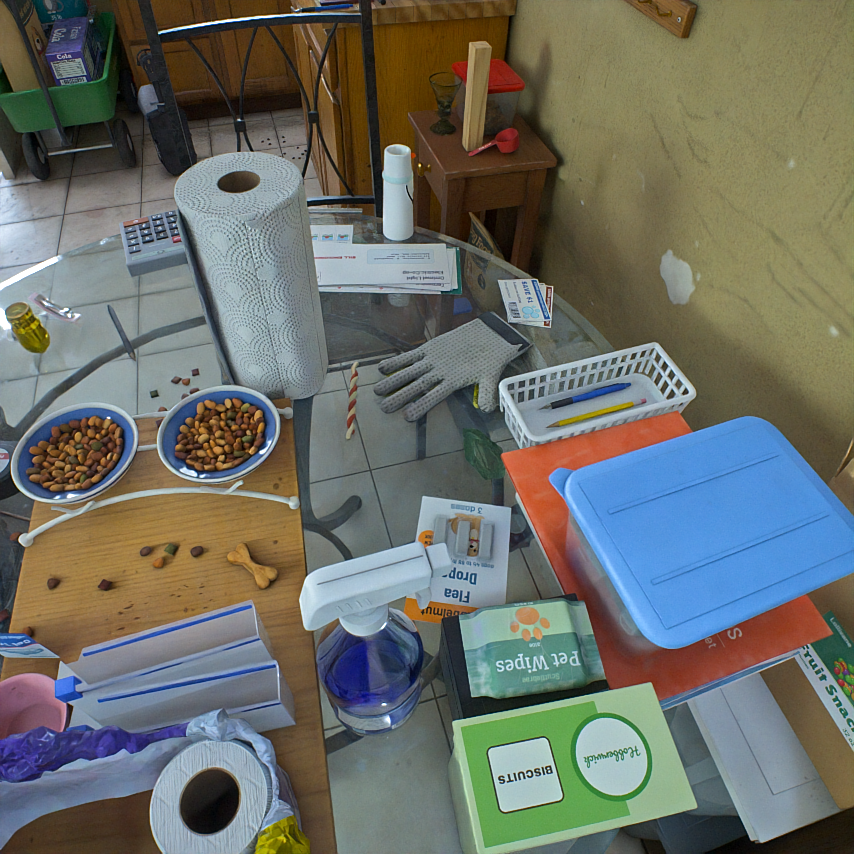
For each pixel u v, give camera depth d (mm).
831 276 798
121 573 634
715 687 574
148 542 657
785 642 569
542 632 511
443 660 571
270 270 641
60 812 496
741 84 871
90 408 686
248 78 2731
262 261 629
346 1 1408
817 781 684
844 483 576
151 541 658
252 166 643
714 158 961
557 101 1402
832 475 865
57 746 405
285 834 374
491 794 400
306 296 704
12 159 2518
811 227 812
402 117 1639
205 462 656
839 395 826
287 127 2848
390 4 1419
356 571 367
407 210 993
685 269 1093
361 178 1746
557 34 1333
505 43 1558
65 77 2234
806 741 699
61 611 606
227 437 667
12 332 822
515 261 1641
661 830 888
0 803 474
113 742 419
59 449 661
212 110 2874
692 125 992
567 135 1393
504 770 409
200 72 2653
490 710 493
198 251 632
